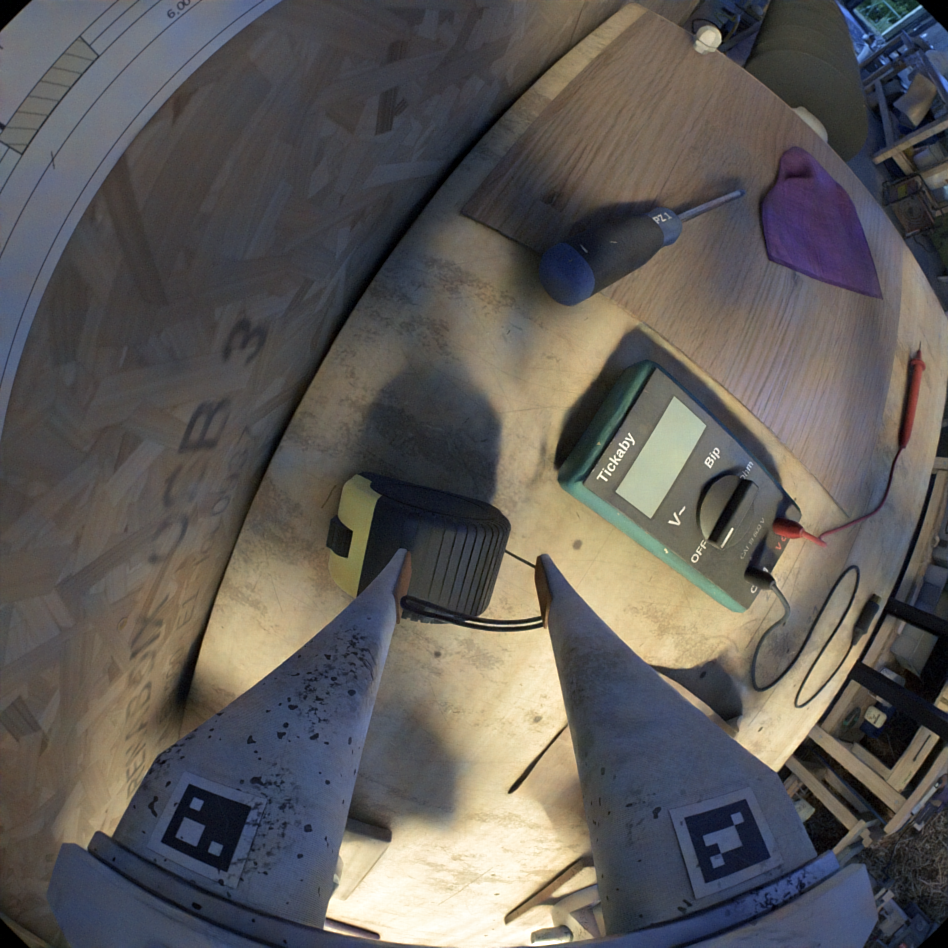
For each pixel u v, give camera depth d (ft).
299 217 0.398
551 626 0.357
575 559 0.749
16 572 0.192
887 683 2.337
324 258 0.521
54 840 0.189
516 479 0.726
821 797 3.057
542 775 0.792
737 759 0.171
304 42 0.187
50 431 0.204
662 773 0.173
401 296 0.678
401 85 0.355
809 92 0.713
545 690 0.779
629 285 0.690
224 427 0.521
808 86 0.687
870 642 4.324
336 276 0.594
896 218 3.552
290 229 0.398
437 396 0.702
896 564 0.848
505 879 0.868
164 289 0.269
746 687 0.828
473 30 0.349
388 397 0.696
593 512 0.742
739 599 0.660
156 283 0.255
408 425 0.704
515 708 0.779
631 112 0.642
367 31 0.227
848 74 0.524
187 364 0.365
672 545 0.636
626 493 0.618
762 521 0.646
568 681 0.277
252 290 0.407
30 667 0.216
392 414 0.700
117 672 0.426
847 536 0.806
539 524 0.737
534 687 0.776
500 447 0.718
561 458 0.727
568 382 0.713
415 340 0.689
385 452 0.706
